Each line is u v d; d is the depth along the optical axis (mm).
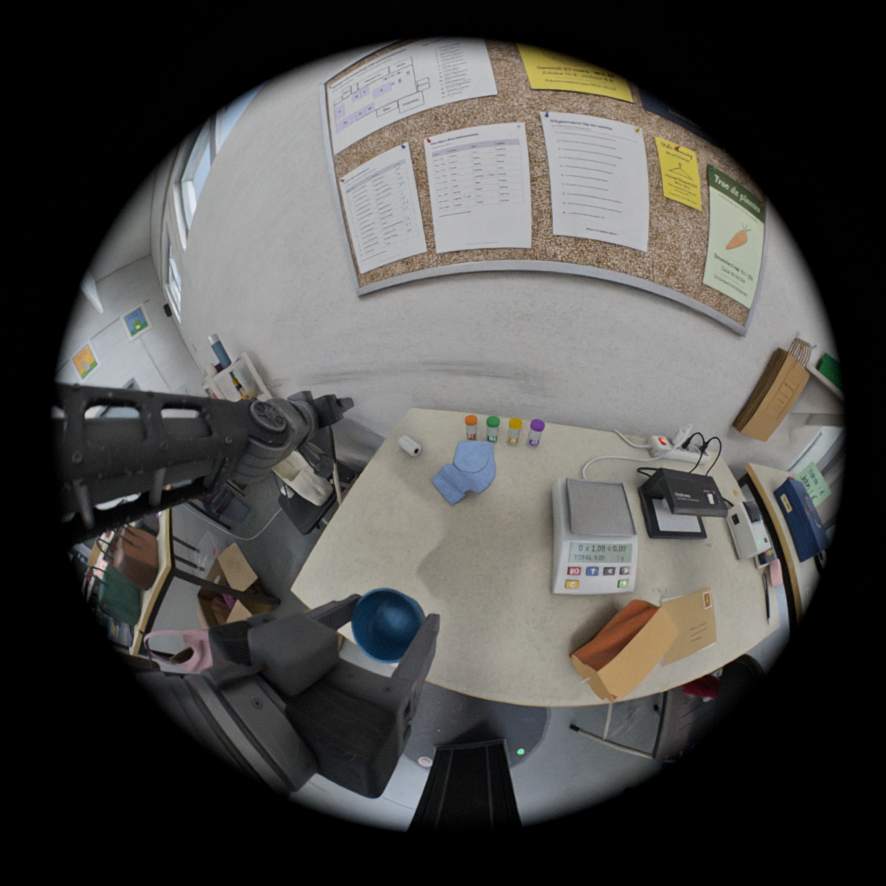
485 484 367
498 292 349
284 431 140
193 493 59
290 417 166
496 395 550
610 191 100
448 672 140
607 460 361
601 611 160
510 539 282
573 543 220
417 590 236
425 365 553
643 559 191
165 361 983
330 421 248
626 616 118
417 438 499
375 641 115
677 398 311
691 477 190
